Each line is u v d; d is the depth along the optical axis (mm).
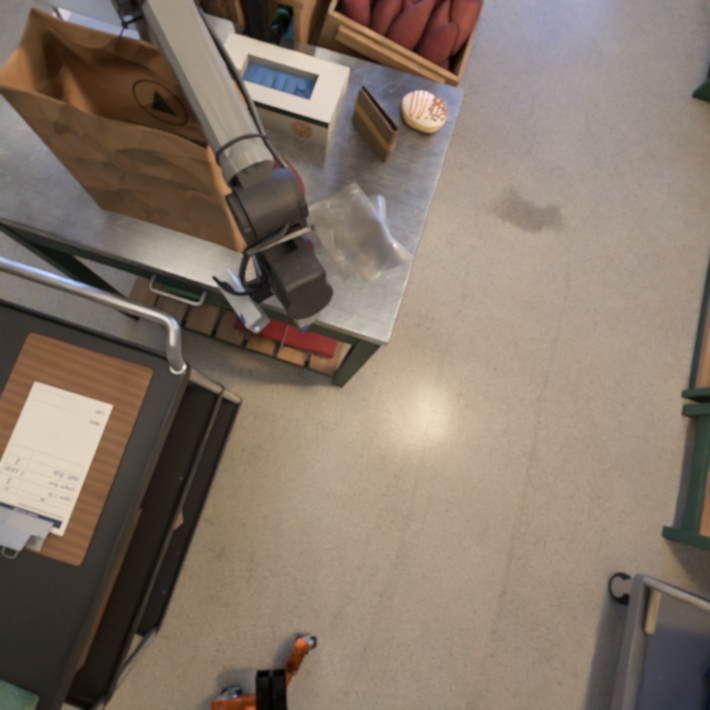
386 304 794
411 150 855
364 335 784
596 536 1524
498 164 1792
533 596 1484
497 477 1556
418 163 850
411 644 1450
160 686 1414
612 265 1717
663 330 1671
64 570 692
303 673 1428
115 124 527
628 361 1645
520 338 1654
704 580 1504
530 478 1558
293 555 1495
